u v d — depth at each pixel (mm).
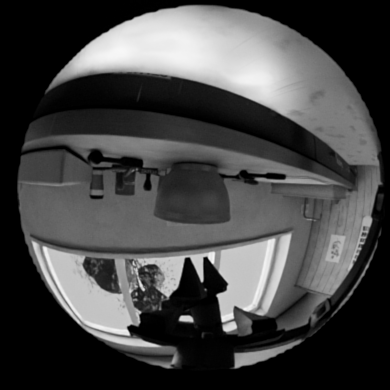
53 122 100
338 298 130
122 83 154
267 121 264
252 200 1064
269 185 1137
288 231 1260
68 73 60
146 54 83
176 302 228
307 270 1454
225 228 975
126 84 156
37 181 125
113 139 154
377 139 81
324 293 1084
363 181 919
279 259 1400
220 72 113
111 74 142
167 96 183
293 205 1311
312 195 646
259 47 70
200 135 183
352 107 83
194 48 81
